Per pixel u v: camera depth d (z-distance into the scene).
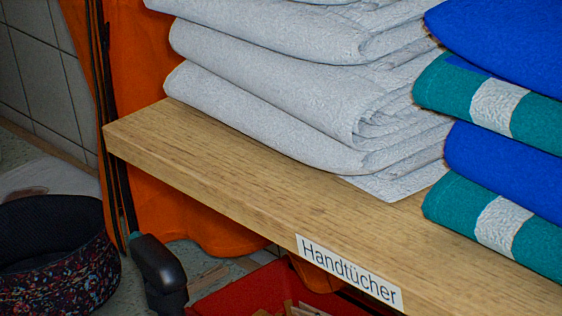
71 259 1.642
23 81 2.144
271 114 1.014
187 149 1.068
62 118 2.082
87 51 1.628
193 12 1.030
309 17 0.951
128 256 1.819
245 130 1.034
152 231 1.589
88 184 1.953
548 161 0.816
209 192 1.022
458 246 0.897
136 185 1.556
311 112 0.949
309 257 0.944
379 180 0.967
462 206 0.873
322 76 0.960
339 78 0.952
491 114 0.821
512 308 0.831
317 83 0.954
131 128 1.113
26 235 1.805
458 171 0.876
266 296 1.629
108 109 1.490
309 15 0.953
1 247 1.795
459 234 0.909
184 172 1.041
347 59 0.908
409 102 0.938
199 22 1.032
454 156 0.872
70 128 2.074
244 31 0.986
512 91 0.819
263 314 1.608
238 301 1.607
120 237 1.574
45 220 1.800
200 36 1.065
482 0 0.834
